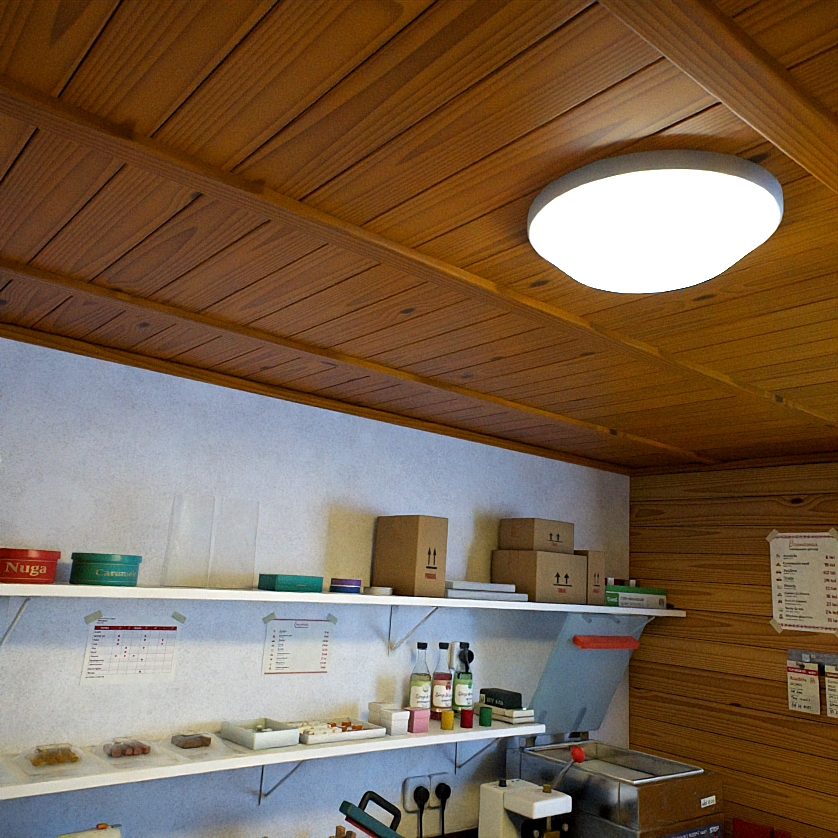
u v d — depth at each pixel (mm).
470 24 690
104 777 1455
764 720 2487
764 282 1198
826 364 1585
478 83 768
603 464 2893
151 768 1510
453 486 2417
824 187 924
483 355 1651
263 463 1999
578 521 2791
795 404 1889
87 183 1021
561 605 2313
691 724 2667
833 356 1533
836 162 847
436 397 2053
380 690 2163
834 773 2316
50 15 720
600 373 1736
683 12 645
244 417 1978
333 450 2141
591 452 2728
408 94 789
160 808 1757
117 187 1026
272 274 1279
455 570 2387
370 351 1674
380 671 2169
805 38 689
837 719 2331
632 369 1691
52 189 1046
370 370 1772
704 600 2699
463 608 2392
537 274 1213
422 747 2237
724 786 2552
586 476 2847
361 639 2139
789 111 764
